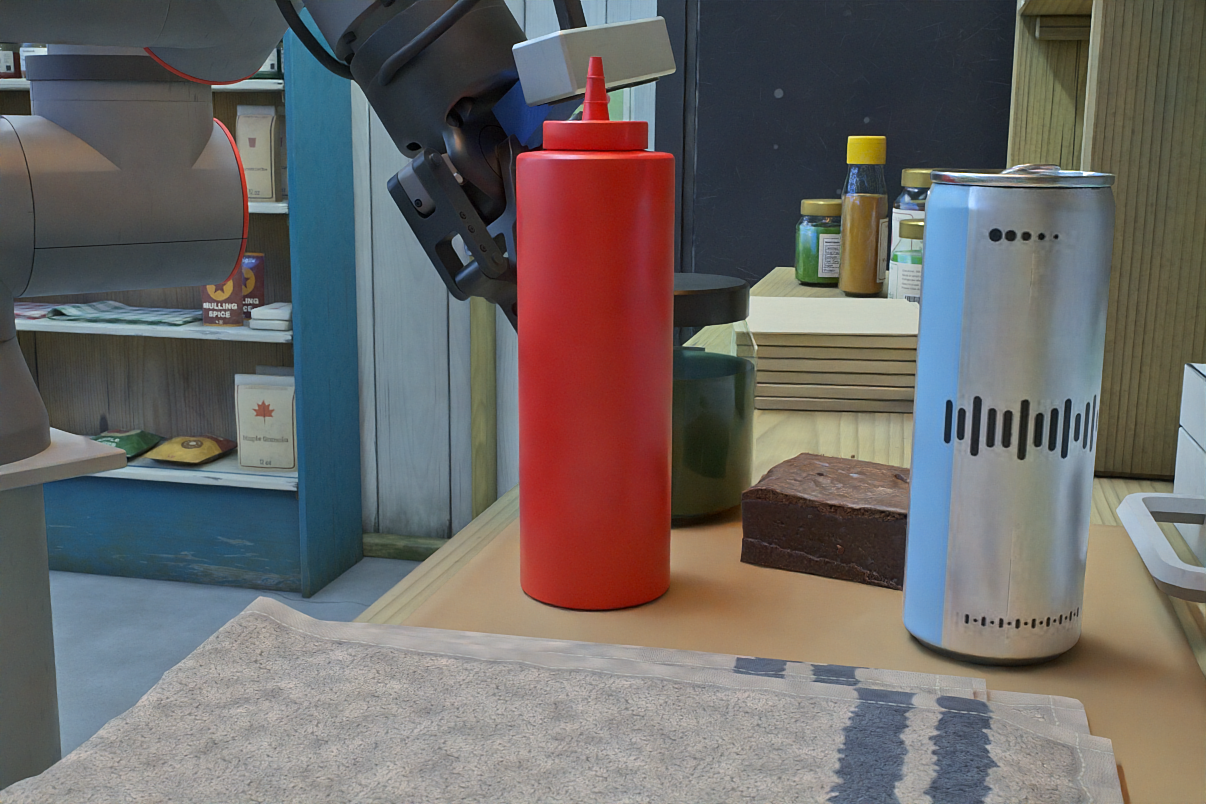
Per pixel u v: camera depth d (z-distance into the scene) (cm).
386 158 328.7
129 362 343.3
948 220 43.7
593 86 49.1
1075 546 44.9
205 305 310.4
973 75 214.9
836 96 220.1
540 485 50.1
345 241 319.2
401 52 59.7
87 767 34.4
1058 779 35.8
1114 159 67.0
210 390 339.6
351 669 41.2
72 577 323.9
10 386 89.1
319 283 307.1
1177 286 67.5
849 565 53.7
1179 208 66.8
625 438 49.2
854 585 53.3
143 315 320.4
